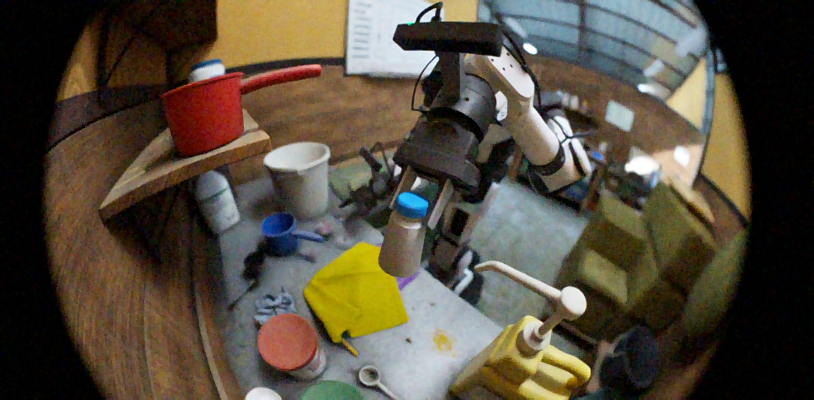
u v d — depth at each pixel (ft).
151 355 0.337
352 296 1.749
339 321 1.483
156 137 1.199
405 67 4.562
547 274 5.340
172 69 1.629
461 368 1.270
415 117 5.628
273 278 1.840
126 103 0.556
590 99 7.041
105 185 0.373
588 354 2.721
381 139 5.186
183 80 1.832
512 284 5.134
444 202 0.878
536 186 1.272
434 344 1.454
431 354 1.381
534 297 4.710
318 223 2.600
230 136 0.822
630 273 2.857
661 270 1.722
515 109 0.930
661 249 1.903
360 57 3.730
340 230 2.528
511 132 1.088
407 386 1.160
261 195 3.022
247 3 1.897
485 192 2.737
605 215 3.368
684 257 1.191
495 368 0.737
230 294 1.575
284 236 1.961
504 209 8.192
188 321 0.913
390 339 1.483
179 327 0.750
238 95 0.809
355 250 2.232
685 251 1.185
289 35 2.687
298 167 2.156
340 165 4.475
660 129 4.386
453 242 3.065
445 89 0.839
